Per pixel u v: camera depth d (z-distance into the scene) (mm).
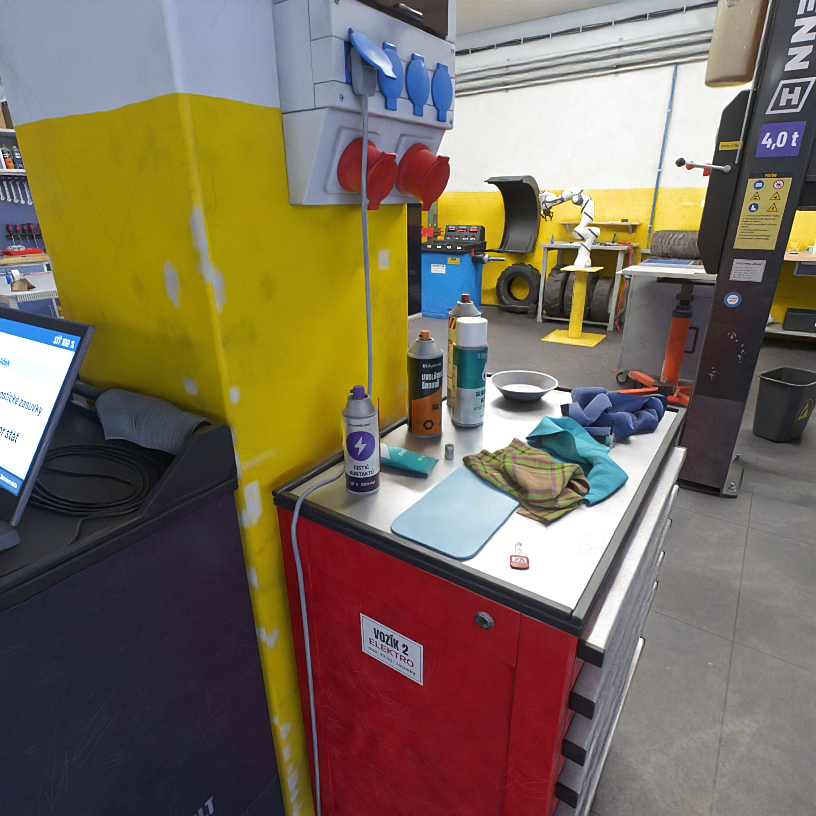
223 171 648
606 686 732
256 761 920
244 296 714
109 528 603
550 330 5803
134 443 836
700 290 3530
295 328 805
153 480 723
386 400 1055
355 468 754
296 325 806
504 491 774
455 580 616
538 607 557
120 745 677
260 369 765
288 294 779
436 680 710
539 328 5899
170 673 720
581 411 963
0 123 4526
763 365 4508
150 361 813
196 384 759
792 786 1280
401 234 979
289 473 863
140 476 725
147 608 667
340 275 864
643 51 5235
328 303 855
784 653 1654
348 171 720
